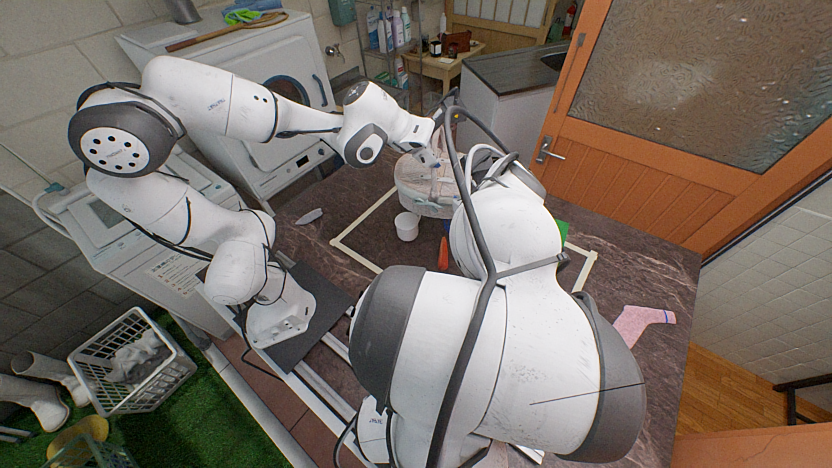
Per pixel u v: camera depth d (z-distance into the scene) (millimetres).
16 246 1304
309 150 1631
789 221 1060
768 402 1486
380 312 194
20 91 1126
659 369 843
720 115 970
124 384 1609
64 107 1235
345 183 1408
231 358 1718
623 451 177
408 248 1149
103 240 1119
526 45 2623
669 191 1212
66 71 1193
